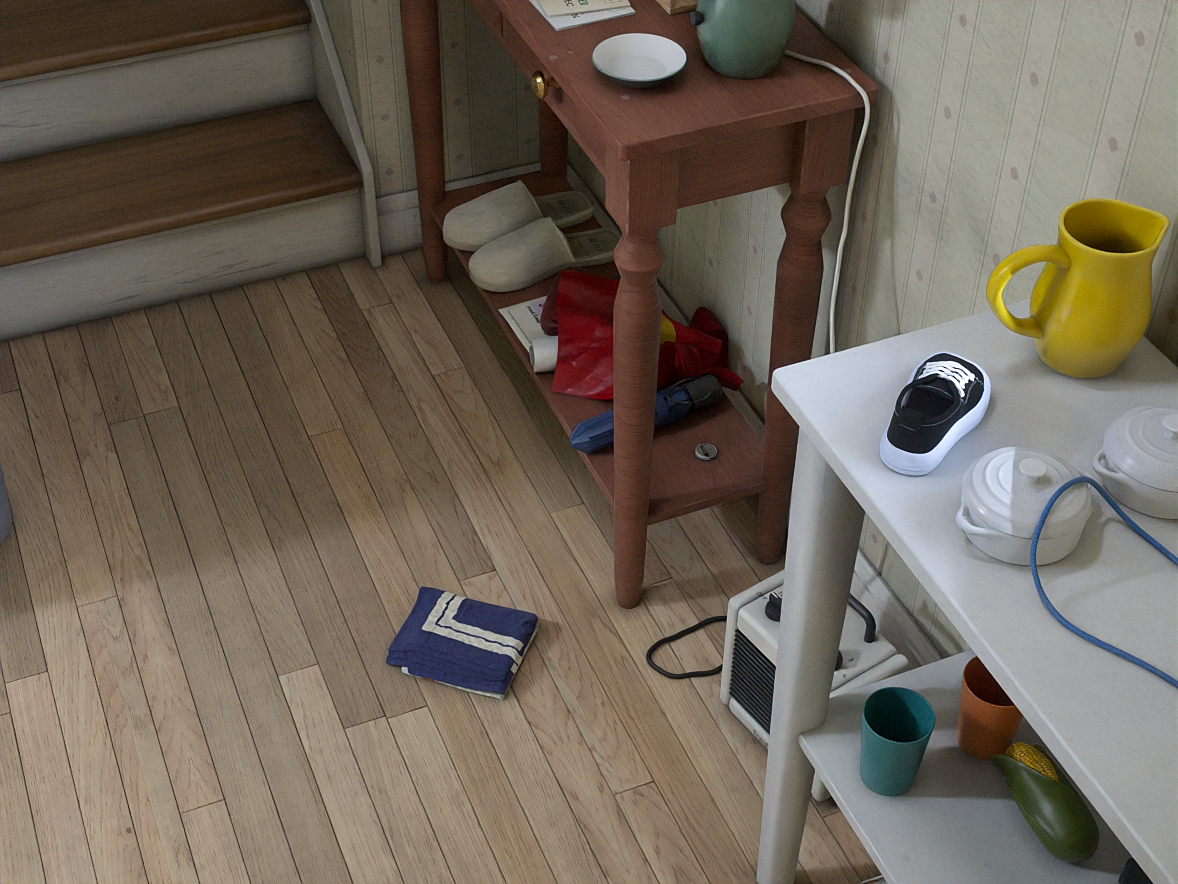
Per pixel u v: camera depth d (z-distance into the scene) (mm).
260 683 2278
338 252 2986
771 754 1876
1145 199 1543
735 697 2204
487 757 2188
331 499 2547
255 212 2850
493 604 2357
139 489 2561
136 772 2167
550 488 2567
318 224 2932
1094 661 1272
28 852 2076
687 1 2036
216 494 2553
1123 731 1223
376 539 2484
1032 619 1304
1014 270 1447
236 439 2647
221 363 2788
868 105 1893
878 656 2039
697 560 2456
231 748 2196
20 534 2488
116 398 2719
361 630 2350
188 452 2624
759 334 2441
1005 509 1327
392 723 2229
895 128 1929
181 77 2928
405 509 2531
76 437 2649
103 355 2801
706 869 2063
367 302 2914
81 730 2217
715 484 2329
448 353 2810
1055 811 1667
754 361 2484
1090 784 1193
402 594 2402
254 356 2802
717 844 2090
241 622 2361
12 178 2855
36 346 2819
